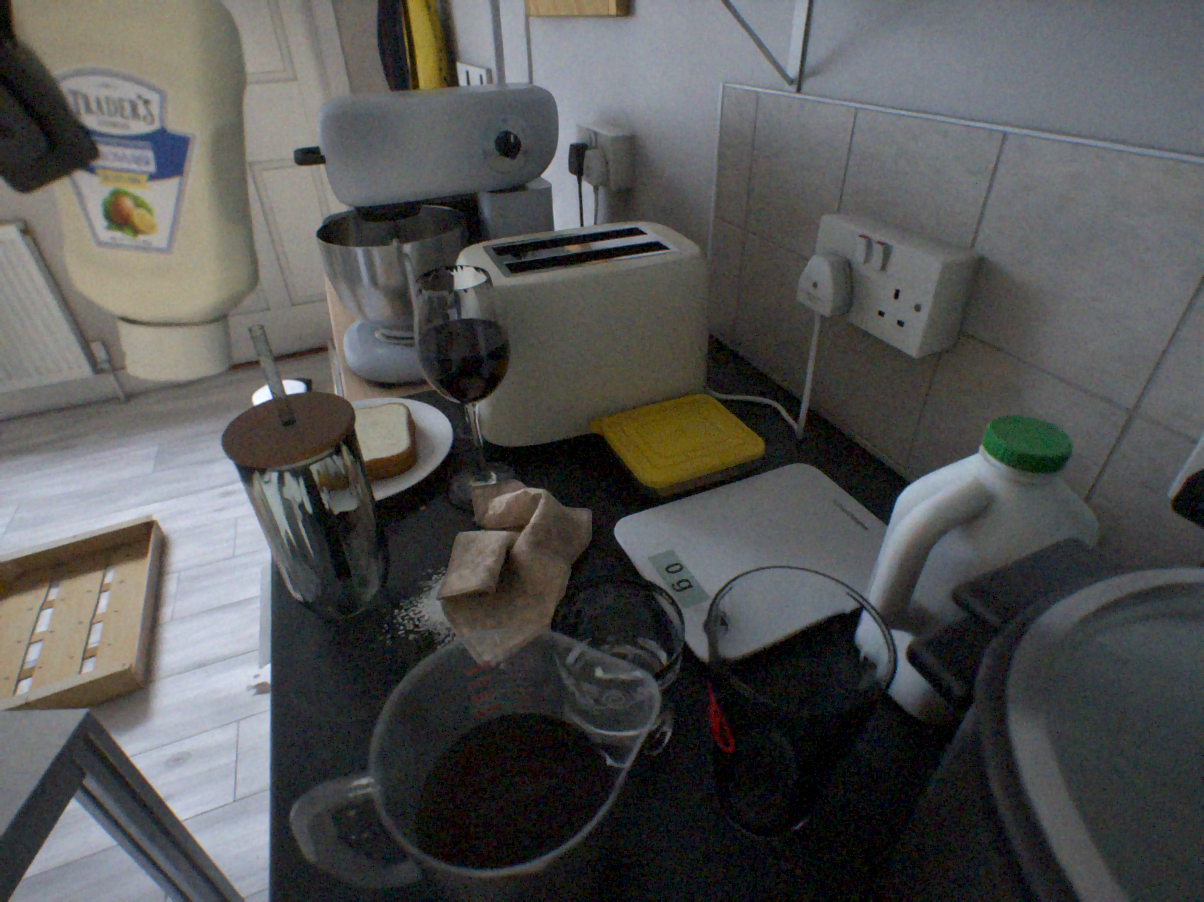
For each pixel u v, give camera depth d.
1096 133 0.413
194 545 1.910
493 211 0.870
